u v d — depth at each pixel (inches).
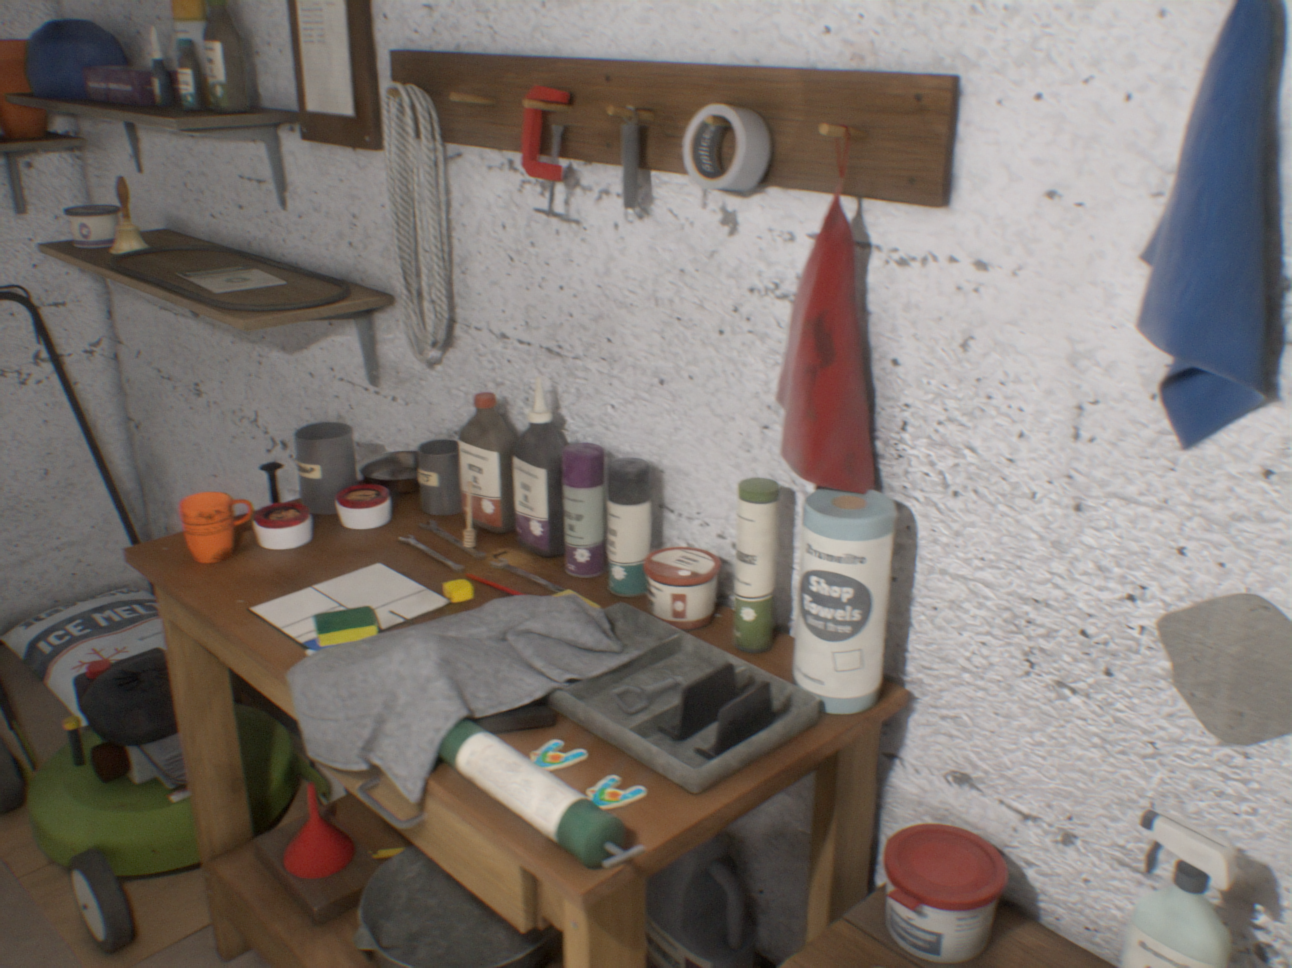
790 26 57.16
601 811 48.71
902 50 53.33
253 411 111.85
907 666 62.42
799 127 57.38
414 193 77.30
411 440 92.44
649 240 67.95
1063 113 48.80
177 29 92.25
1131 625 52.46
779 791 60.63
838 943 57.96
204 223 108.32
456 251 81.71
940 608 59.91
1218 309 43.58
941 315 55.41
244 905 82.05
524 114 68.56
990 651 58.46
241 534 79.41
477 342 82.82
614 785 53.70
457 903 80.91
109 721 95.63
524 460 74.66
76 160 124.85
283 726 108.96
